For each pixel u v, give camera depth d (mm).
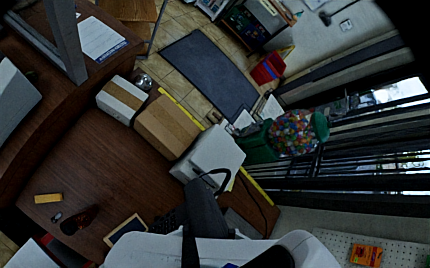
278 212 928
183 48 1532
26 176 363
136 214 536
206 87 1651
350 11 872
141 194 566
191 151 538
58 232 424
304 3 1155
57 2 111
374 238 404
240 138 848
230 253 139
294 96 1797
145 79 528
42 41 254
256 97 2032
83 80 341
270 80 1915
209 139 522
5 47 211
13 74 166
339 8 934
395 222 366
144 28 1082
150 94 586
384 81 806
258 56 2169
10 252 762
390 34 687
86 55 345
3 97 174
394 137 566
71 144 455
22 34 218
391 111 491
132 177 553
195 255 117
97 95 427
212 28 1755
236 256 134
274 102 958
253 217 820
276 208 918
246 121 1210
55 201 426
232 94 1823
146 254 137
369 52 792
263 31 1845
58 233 423
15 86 188
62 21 148
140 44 428
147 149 580
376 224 437
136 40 413
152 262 126
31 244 424
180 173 529
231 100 1809
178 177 589
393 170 407
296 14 1282
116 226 520
